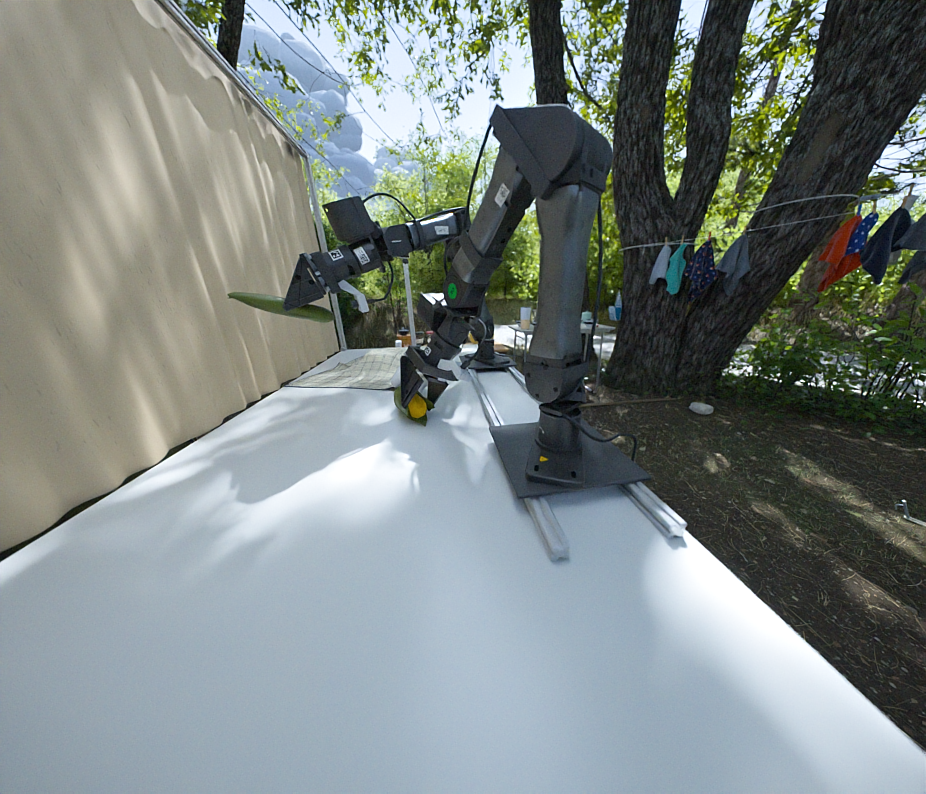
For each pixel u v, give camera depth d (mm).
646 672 194
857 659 759
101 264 399
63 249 357
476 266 424
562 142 270
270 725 172
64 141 366
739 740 164
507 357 1034
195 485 391
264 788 150
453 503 352
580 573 263
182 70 557
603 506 345
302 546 294
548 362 366
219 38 3577
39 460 325
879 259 1717
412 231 607
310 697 184
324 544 296
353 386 800
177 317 501
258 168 780
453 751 161
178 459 454
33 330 322
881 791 147
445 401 687
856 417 2076
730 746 162
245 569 270
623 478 356
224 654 206
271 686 189
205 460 451
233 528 318
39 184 342
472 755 160
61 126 363
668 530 299
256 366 725
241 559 280
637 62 2280
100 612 235
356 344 3286
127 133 450
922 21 1492
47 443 331
